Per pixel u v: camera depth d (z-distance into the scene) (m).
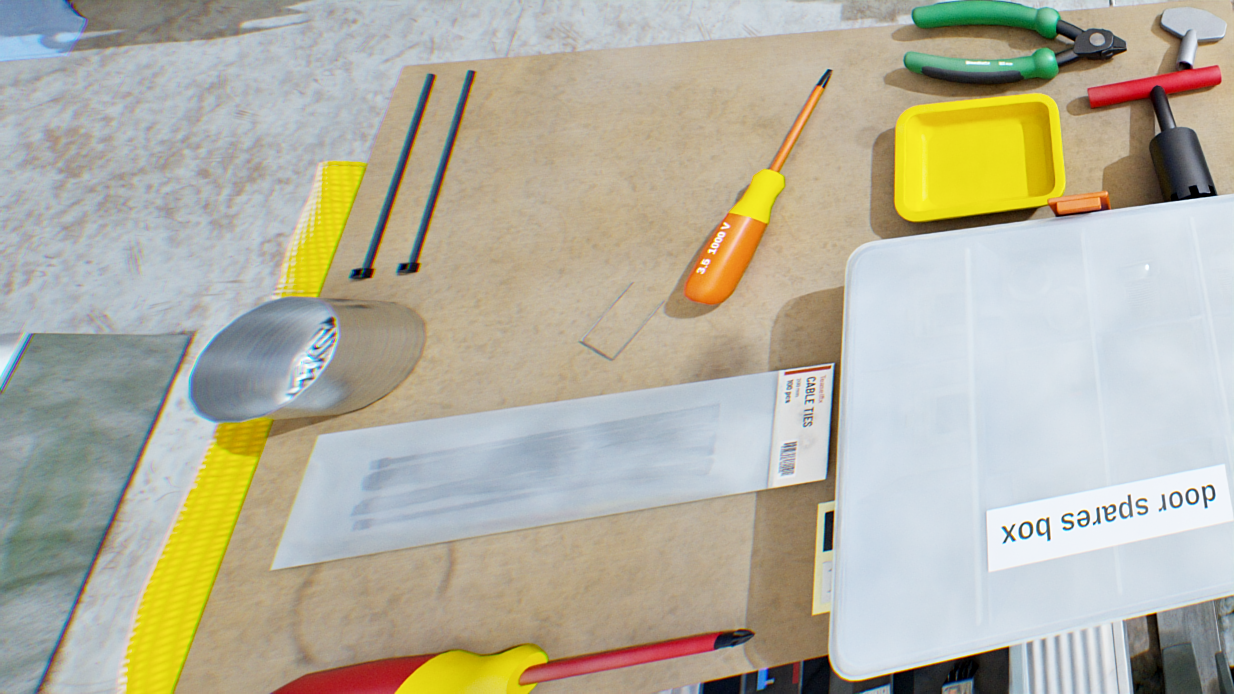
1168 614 0.907
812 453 0.270
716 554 0.258
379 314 0.266
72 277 0.968
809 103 0.333
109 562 0.839
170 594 0.251
